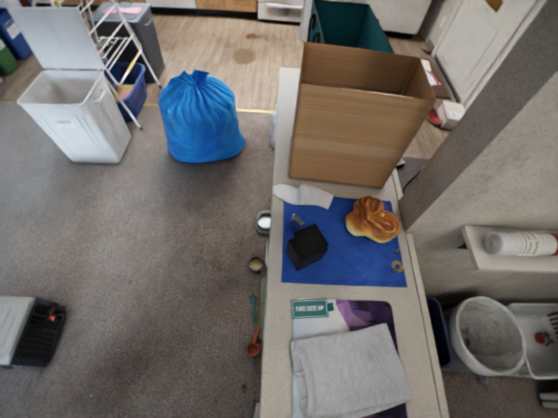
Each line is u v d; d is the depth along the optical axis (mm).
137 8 2112
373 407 554
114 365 1337
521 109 412
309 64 721
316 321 644
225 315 1506
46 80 1698
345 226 783
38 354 1227
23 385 1254
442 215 702
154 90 2463
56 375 1290
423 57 3105
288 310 655
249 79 2628
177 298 1534
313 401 551
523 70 408
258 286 1602
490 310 1274
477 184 583
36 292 1487
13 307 1174
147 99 2392
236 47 2924
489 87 481
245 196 1920
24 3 2928
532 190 593
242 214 1844
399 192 861
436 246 870
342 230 776
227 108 1720
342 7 900
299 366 588
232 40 2999
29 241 1640
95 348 1369
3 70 2432
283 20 3209
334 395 557
